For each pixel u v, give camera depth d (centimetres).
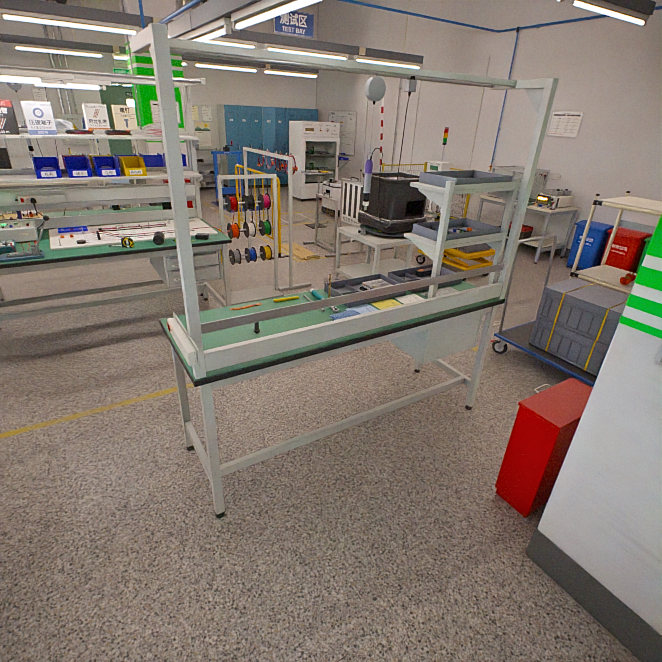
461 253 488.4
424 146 797.0
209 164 1001.9
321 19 984.8
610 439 145.0
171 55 676.6
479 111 680.4
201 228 351.1
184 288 141.5
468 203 714.3
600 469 150.3
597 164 550.6
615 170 534.4
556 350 310.2
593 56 528.8
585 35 531.5
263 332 194.3
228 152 827.4
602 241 531.3
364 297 190.0
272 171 1029.2
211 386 164.9
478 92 676.3
